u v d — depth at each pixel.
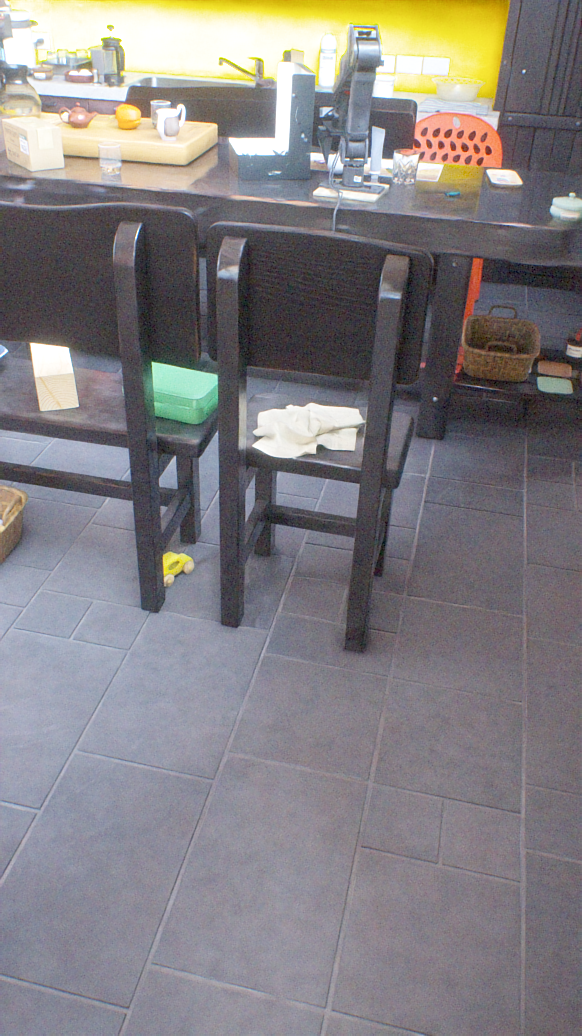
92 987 1.363
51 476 2.271
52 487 2.291
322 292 1.614
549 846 1.603
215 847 1.577
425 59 4.020
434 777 1.724
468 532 2.432
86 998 1.352
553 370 2.939
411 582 2.236
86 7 4.240
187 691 1.893
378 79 3.713
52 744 1.759
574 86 3.643
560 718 1.866
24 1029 1.308
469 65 4.000
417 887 1.525
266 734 1.800
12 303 1.785
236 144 2.830
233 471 1.814
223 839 1.591
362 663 1.984
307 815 1.640
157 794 1.668
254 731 1.806
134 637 2.029
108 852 1.561
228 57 4.217
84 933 1.435
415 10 3.928
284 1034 1.315
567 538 2.424
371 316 1.616
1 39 4.022
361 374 1.687
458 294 2.577
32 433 1.992
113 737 1.780
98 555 2.285
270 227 1.577
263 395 2.101
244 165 2.654
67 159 2.824
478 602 2.179
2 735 1.774
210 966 1.397
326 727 1.822
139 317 1.672
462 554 2.345
